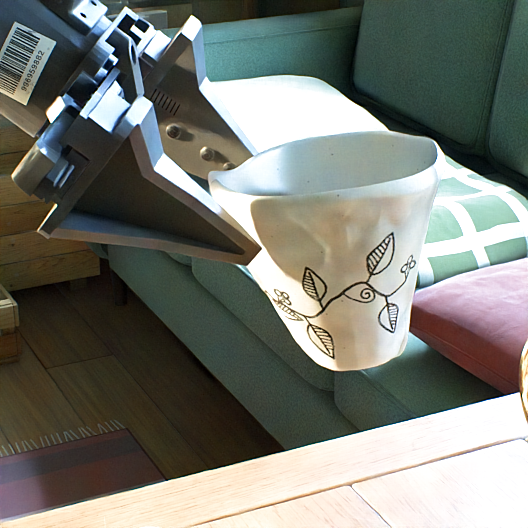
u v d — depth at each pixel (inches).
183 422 101.01
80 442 98.13
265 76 114.63
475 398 68.37
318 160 23.46
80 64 20.77
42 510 90.04
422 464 37.93
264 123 97.76
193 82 23.35
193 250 21.50
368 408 71.57
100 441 98.22
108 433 99.27
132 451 96.87
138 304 120.54
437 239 80.76
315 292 21.80
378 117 113.89
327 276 21.58
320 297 21.83
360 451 38.50
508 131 96.25
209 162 23.81
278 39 114.60
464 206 82.92
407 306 22.30
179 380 107.16
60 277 122.03
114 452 96.78
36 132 21.67
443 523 35.14
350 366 22.58
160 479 93.38
